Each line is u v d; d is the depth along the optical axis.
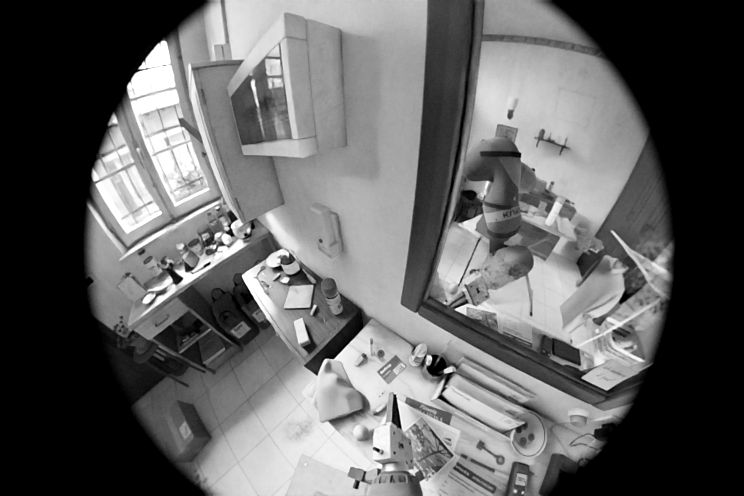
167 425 0.462
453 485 0.224
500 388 0.336
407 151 0.240
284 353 1.179
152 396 0.621
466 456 0.272
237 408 0.797
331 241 0.465
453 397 0.355
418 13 0.117
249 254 1.306
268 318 0.586
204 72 0.237
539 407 0.304
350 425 0.357
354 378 0.462
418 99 0.187
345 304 0.653
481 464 0.248
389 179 0.287
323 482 0.546
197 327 0.825
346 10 0.148
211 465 0.461
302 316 0.604
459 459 0.273
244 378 0.973
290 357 1.160
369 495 0.158
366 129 0.260
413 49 0.149
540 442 0.243
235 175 0.444
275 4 0.181
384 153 0.265
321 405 0.369
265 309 0.616
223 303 1.166
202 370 0.907
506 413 0.277
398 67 0.174
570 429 0.245
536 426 0.282
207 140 0.360
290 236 0.796
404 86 0.186
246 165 0.461
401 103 0.203
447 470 0.255
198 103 0.282
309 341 0.517
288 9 0.180
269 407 0.854
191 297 0.816
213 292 1.106
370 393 0.428
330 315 0.614
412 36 0.139
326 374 0.445
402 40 0.148
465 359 0.382
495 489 0.194
